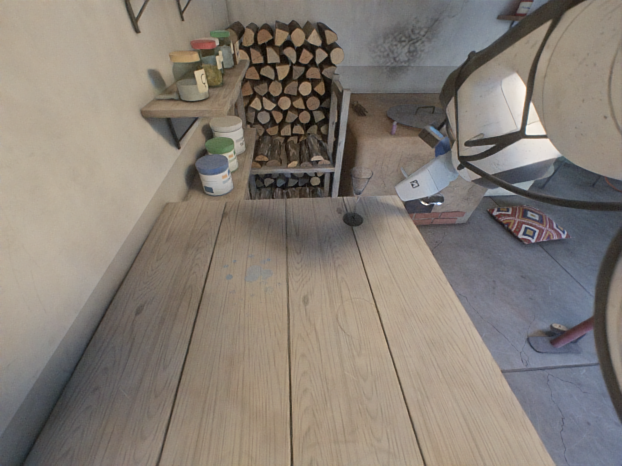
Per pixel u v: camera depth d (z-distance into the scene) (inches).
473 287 60.54
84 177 17.78
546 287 60.83
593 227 77.14
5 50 13.04
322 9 68.58
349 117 68.02
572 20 6.13
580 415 42.15
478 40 76.13
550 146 11.94
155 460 13.03
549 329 53.08
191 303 19.65
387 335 18.02
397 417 14.50
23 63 13.92
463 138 13.62
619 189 92.94
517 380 45.89
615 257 2.40
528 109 7.53
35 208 14.26
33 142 14.29
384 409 14.77
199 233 25.40
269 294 20.36
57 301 15.37
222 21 61.28
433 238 72.68
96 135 19.07
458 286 60.69
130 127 23.28
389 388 15.57
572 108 5.70
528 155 11.91
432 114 65.95
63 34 16.54
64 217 16.07
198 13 43.72
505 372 46.89
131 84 23.70
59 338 15.40
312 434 13.89
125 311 19.09
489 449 13.54
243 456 13.20
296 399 15.08
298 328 18.30
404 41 74.93
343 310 19.39
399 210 28.61
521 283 61.59
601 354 2.47
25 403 13.32
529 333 52.39
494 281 61.91
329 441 13.68
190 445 13.49
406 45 75.69
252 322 18.60
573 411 42.55
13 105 13.32
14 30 13.52
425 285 21.20
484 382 15.90
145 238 24.99
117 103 21.61
